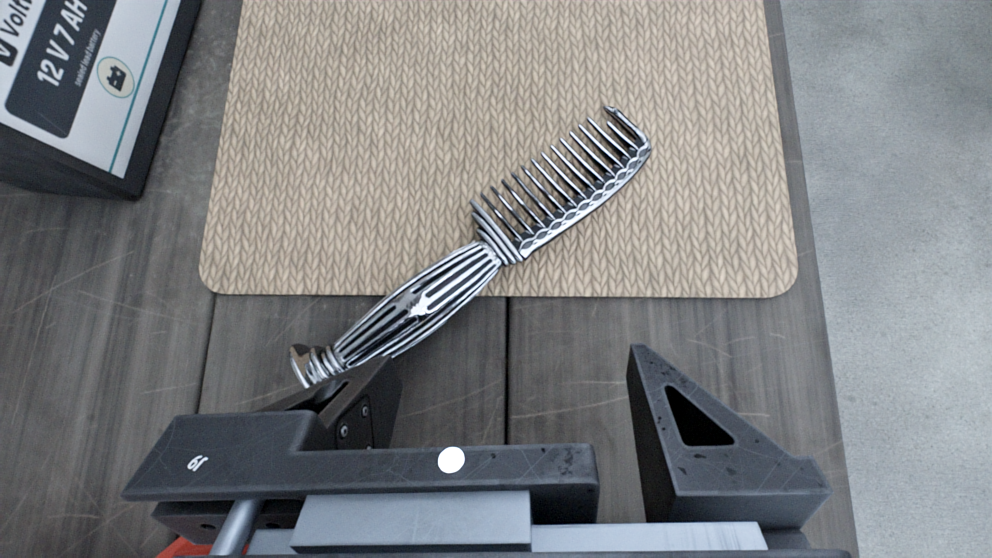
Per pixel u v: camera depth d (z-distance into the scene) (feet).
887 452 3.105
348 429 0.328
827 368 0.596
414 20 0.745
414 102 0.711
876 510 3.032
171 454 0.265
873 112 3.660
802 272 0.626
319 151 0.701
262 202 0.688
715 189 0.651
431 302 0.564
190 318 0.662
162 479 0.252
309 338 0.645
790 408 0.588
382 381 0.404
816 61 3.789
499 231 0.607
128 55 0.656
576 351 0.620
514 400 0.610
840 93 3.713
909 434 3.122
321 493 0.242
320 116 0.715
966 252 3.372
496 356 0.625
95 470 0.622
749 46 0.699
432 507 0.232
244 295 0.665
